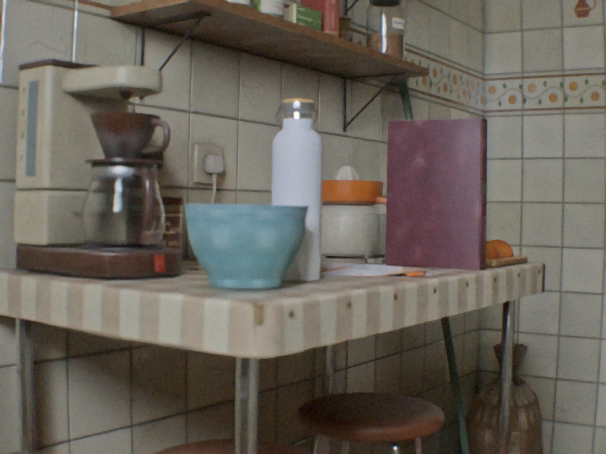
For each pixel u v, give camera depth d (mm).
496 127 2786
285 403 1872
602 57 2560
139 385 1490
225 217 982
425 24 2423
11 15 1235
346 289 1049
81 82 1159
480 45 2776
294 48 1687
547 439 2665
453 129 1442
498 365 2777
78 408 1368
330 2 1707
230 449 1290
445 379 2591
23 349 1199
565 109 2638
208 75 1631
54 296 1081
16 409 1260
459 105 2631
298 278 1148
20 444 1204
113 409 1436
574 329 2619
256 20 1435
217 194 1664
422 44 2407
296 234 1019
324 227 1727
